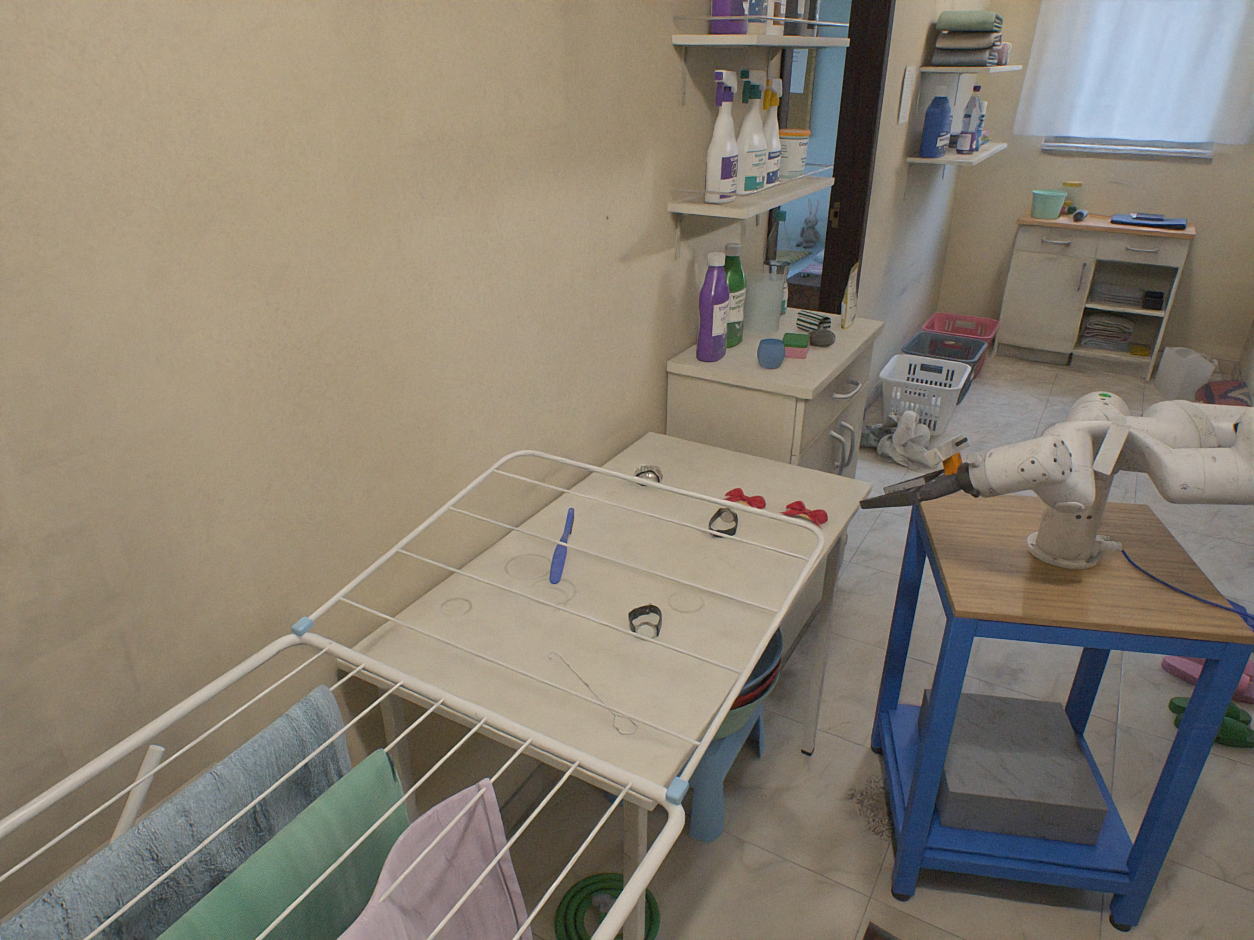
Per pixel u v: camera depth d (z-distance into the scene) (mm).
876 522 3181
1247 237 4390
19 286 813
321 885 812
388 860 773
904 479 3502
